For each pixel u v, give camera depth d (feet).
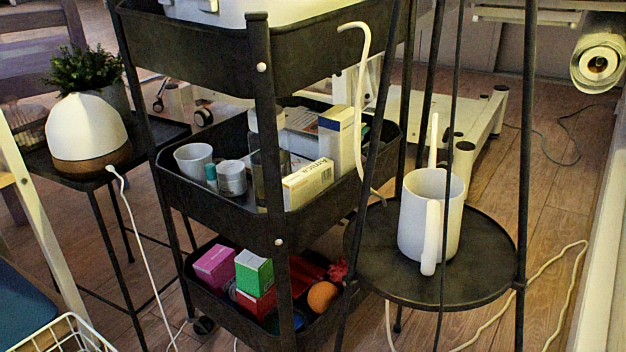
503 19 4.233
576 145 6.031
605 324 2.969
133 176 5.804
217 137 3.202
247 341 2.963
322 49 2.038
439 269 2.125
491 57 8.421
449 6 4.808
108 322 3.784
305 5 1.992
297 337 2.717
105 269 4.336
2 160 2.638
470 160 4.683
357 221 1.968
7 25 4.211
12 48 5.454
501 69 8.572
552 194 5.125
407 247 2.176
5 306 3.175
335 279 3.274
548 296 3.851
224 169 2.853
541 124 6.650
